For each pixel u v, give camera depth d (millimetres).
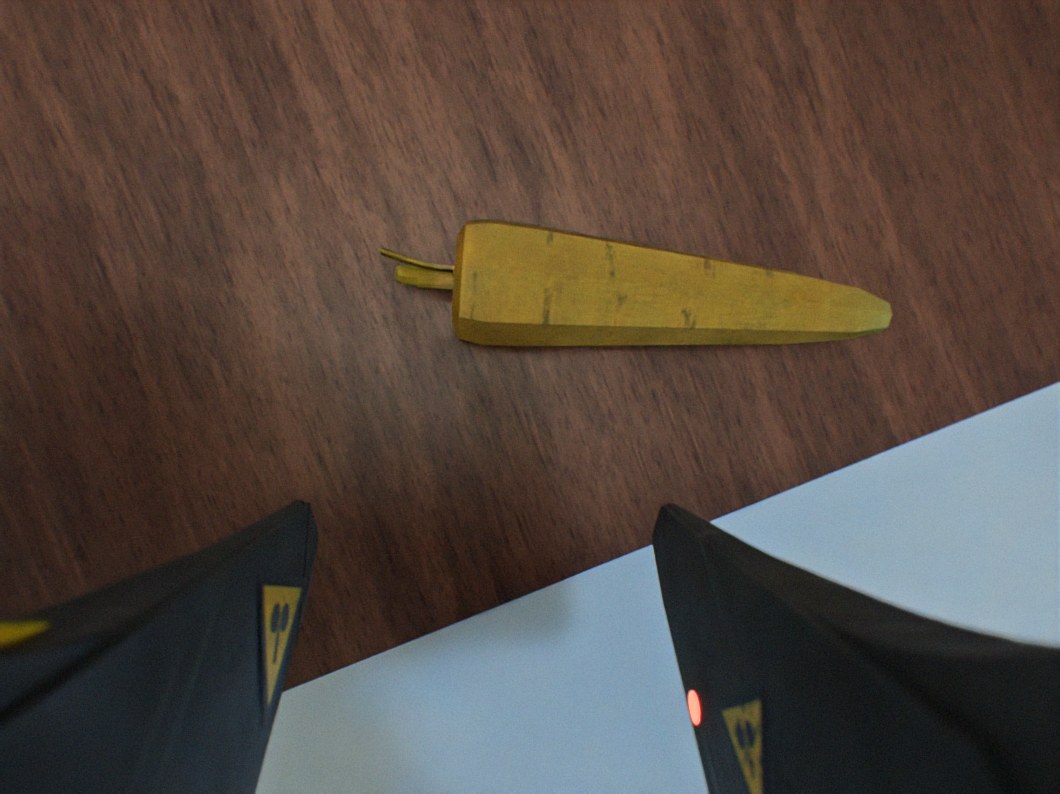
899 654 66
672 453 212
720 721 111
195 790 92
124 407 209
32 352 208
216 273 208
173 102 206
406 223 208
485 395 211
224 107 206
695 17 207
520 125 208
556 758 218
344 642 213
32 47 204
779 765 90
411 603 213
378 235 208
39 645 64
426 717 217
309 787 217
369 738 217
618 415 212
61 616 77
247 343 209
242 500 210
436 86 207
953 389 213
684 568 126
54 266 207
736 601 102
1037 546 218
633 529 213
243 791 110
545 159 208
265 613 114
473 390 210
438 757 217
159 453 209
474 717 217
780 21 208
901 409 213
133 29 205
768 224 210
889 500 217
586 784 219
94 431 209
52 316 207
